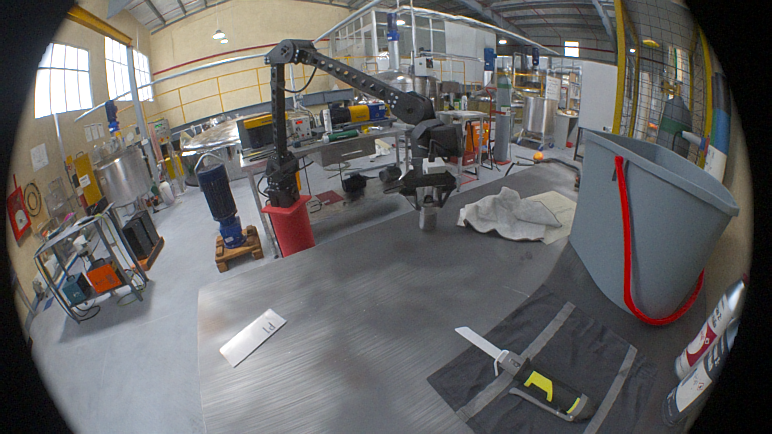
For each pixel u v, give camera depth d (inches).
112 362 35.25
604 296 13.49
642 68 244.79
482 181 118.35
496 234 21.94
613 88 92.60
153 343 44.34
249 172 61.60
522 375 9.62
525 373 9.60
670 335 8.44
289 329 14.57
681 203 7.10
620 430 5.55
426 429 8.90
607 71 91.24
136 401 29.00
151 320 50.95
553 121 153.65
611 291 12.90
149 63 280.88
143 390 32.15
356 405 10.25
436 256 20.07
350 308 16.02
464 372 11.24
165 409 30.17
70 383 21.20
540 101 148.79
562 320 12.76
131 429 22.38
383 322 14.85
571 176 33.65
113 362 35.38
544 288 15.40
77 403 17.71
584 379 9.00
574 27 307.24
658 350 8.15
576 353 10.52
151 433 24.02
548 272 16.78
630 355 8.93
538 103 150.47
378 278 18.39
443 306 15.52
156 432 24.75
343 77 21.27
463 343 12.90
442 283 17.36
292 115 181.90
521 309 14.24
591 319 12.17
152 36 267.12
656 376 6.83
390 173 98.92
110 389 28.27
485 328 13.56
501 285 16.45
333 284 18.11
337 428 9.17
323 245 22.58
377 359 12.58
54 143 70.00
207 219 105.20
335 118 78.96
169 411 30.10
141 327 48.07
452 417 9.25
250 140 69.26
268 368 12.02
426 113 19.56
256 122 65.93
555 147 178.76
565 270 16.62
